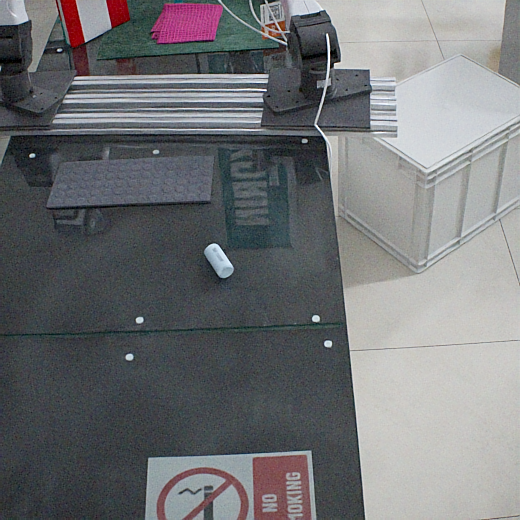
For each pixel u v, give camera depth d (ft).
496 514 6.721
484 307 8.442
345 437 3.527
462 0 13.333
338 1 13.425
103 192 4.741
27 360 3.934
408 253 8.831
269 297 4.145
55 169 5.008
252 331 3.994
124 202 4.665
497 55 11.997
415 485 7.012
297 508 3.288
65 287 4.277
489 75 9.068
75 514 3.313
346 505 3.285
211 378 3.804
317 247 4.379
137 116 5.126
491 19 12.826
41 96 5.284
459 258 8.975
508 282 8.670
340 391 3.706
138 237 4.518
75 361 3.916
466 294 8.589
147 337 4.003
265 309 4.090
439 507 6.830
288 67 5.676
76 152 5.118
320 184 4.747
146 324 4.063
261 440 3.544
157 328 4.041
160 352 3.931
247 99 5.176
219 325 4.033
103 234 4.553
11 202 4.809
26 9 14.064
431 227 8.544
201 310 4.109
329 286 4.174
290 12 4.882
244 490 3.365
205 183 4.740
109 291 4.238
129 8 6.417
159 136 5.177
